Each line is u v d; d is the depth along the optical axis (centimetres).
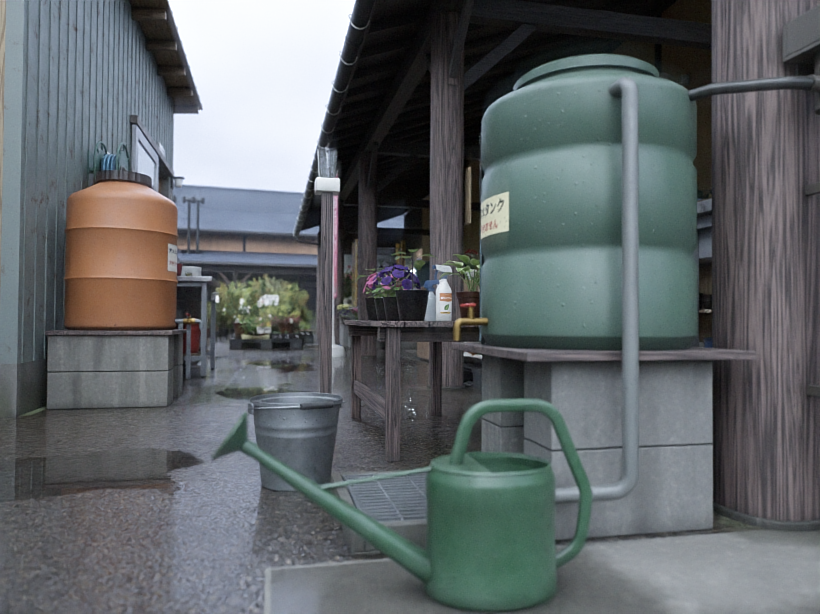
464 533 100.3
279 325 1039.2
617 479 135.0
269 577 112.4
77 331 319.7
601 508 134.1
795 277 140.9
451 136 424.4
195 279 494.6
